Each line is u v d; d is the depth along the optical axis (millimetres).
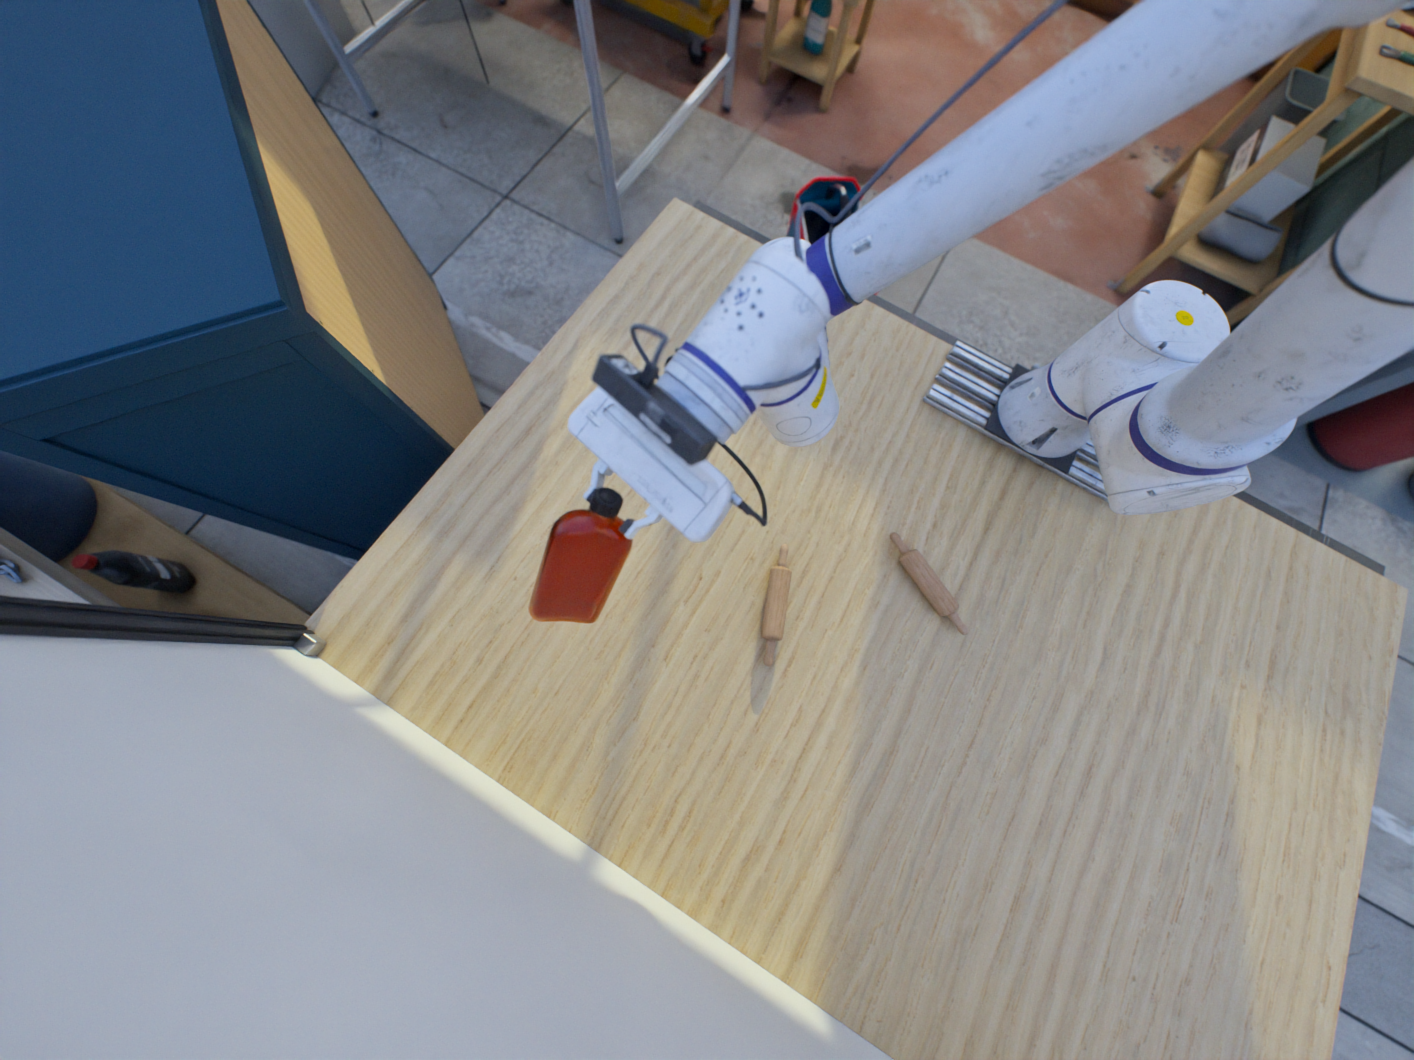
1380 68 1334
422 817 563
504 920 487
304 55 2041
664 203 2079
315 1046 293
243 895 352
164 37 733
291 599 1539
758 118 2253
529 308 1891
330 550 1229
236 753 481
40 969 253
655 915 669
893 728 816
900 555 902
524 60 2264
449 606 827
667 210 1095
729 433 453
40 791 335
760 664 832
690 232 1082
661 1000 515
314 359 716
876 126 2286
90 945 274
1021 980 728
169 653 566
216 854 369
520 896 536
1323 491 1883
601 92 1483
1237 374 491
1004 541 923
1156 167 2326
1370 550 1824
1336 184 1909
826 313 421
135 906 305
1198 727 848
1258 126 2109
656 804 763
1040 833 785
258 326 633
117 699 454
